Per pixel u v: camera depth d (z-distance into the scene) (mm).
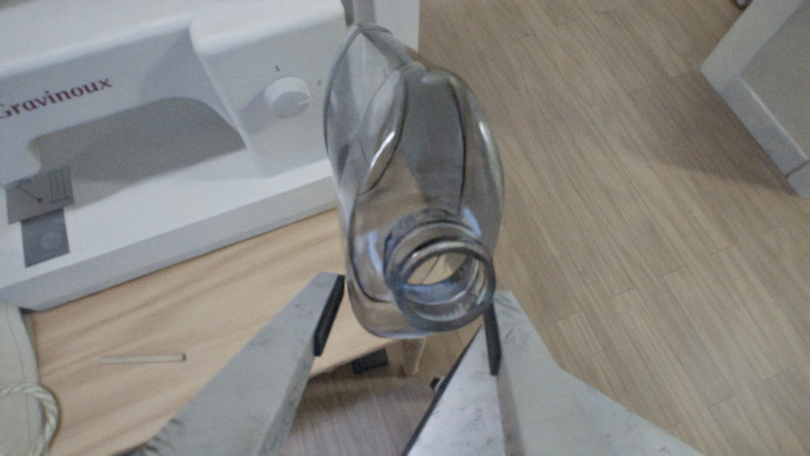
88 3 336
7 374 493
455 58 1613
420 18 1678
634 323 1280
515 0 1719
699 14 1711
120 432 478
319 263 550
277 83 377
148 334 516
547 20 1686
